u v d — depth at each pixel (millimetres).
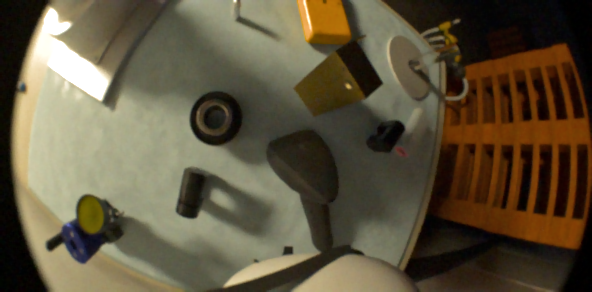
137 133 165
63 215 97
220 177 205
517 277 330
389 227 304
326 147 191
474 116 1162
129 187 159
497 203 830
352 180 270
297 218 239
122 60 141
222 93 183
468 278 441
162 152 178
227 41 203
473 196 824
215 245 199
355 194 273
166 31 171
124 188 156
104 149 144
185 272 181
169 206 180
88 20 70
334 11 227
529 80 522
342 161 263
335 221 261
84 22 67
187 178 149
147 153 170
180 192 149
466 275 473
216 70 200
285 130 233
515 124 635
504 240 1508
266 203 225
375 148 266
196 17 185
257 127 221
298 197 240
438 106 364
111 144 149
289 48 234
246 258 213
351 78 143
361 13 282
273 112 227
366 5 288
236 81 210
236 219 211
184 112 188
